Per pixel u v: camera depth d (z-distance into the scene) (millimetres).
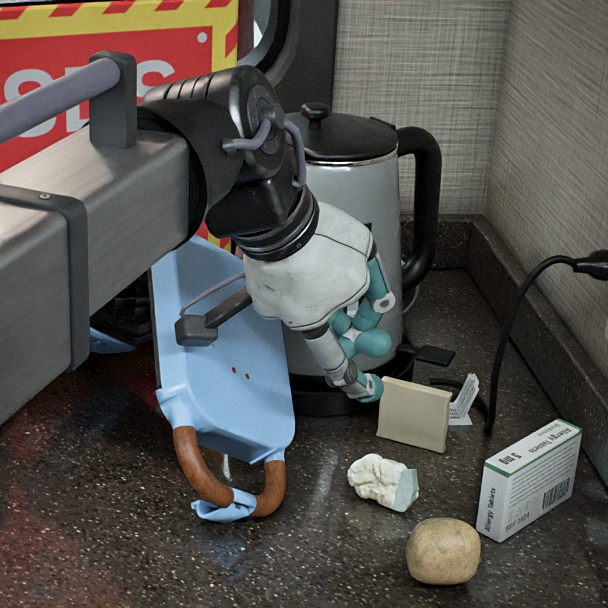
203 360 915
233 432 914
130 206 625
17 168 620
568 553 916
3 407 528
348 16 1255
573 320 1113
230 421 913
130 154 647
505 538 926
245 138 746
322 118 1037
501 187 1307
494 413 1006
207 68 1098
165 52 1075
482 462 1021
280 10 1274
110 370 1131
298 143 786
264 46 1310
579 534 937
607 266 942
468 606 856
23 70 1028
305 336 879
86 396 1087
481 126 1323
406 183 1339
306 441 1038
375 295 916
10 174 612
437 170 1143
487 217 1356
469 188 1351
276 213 795
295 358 1065
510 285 1219
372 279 904
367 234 878
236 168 734
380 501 955
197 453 881
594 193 1061
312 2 1236
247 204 798
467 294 1313
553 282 1161
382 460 956
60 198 558
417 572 858
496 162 1322
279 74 1265
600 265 943
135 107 653
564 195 1130
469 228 1349
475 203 1360
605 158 1037
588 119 1071
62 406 1070
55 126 1059
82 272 568
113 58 636
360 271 856
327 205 863
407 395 1023
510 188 1278
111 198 604
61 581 860
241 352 959
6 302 514
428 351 1101
